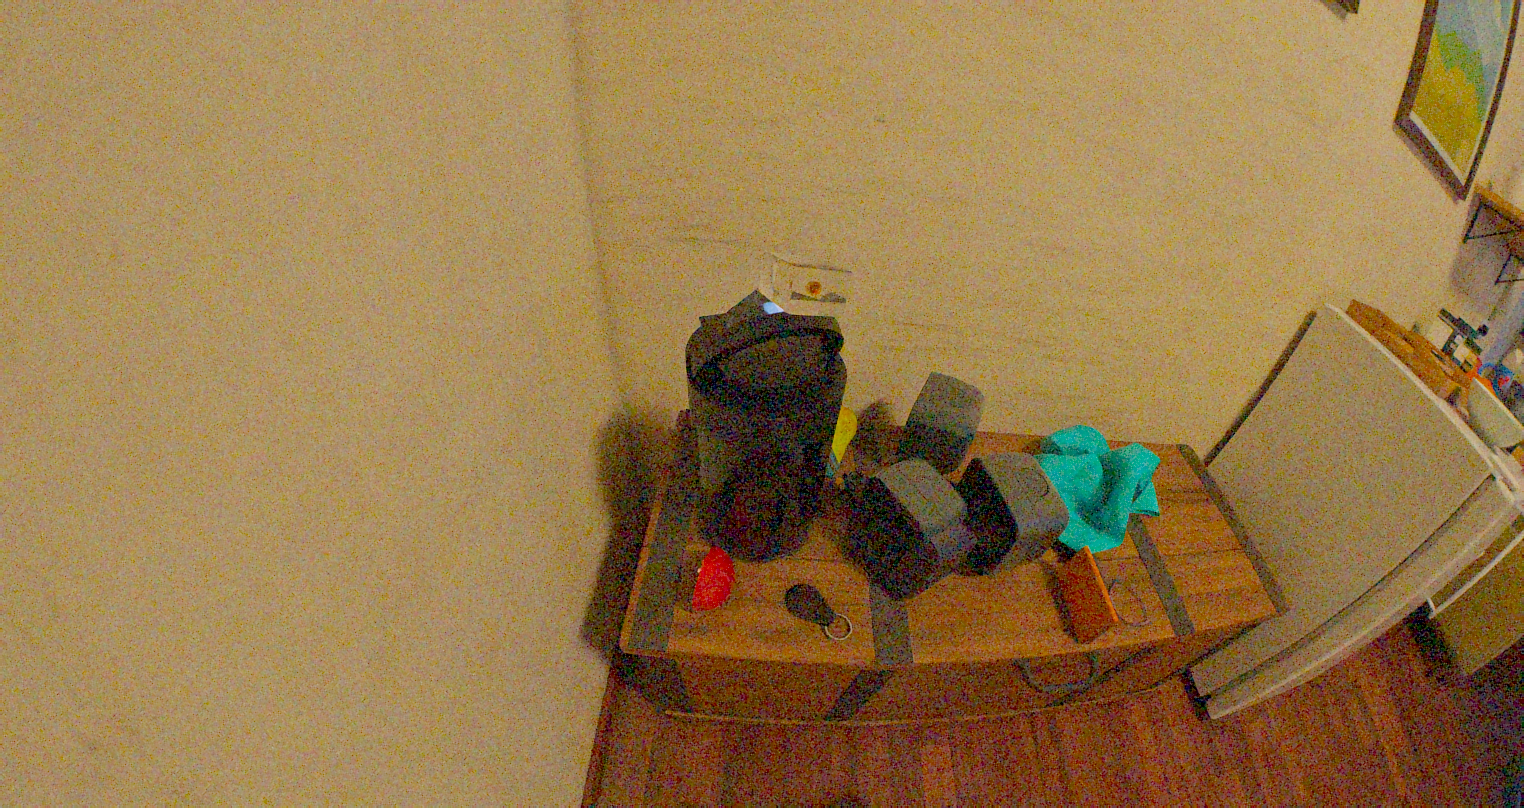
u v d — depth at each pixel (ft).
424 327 0.956
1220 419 2.487
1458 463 0.798
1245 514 2.304
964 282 2.029
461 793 0.991
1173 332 2.084
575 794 1.860
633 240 1.971
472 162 1.028
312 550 0.634
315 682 0.589
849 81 1.490
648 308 2.211
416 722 0.870
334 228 0.637
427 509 1.002
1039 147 1.574
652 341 2.344
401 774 0.770
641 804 2.098
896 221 1.860
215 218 0.385
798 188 1.791
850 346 2.313
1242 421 2.485
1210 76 1.200
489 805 1.121
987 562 1.646
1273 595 1.560
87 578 0.195
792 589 1.675
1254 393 2.306
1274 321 1.925
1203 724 2.260
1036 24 1.251
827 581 1.725
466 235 1.069
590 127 1.627
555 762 1.679
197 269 0.372
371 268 0.756
